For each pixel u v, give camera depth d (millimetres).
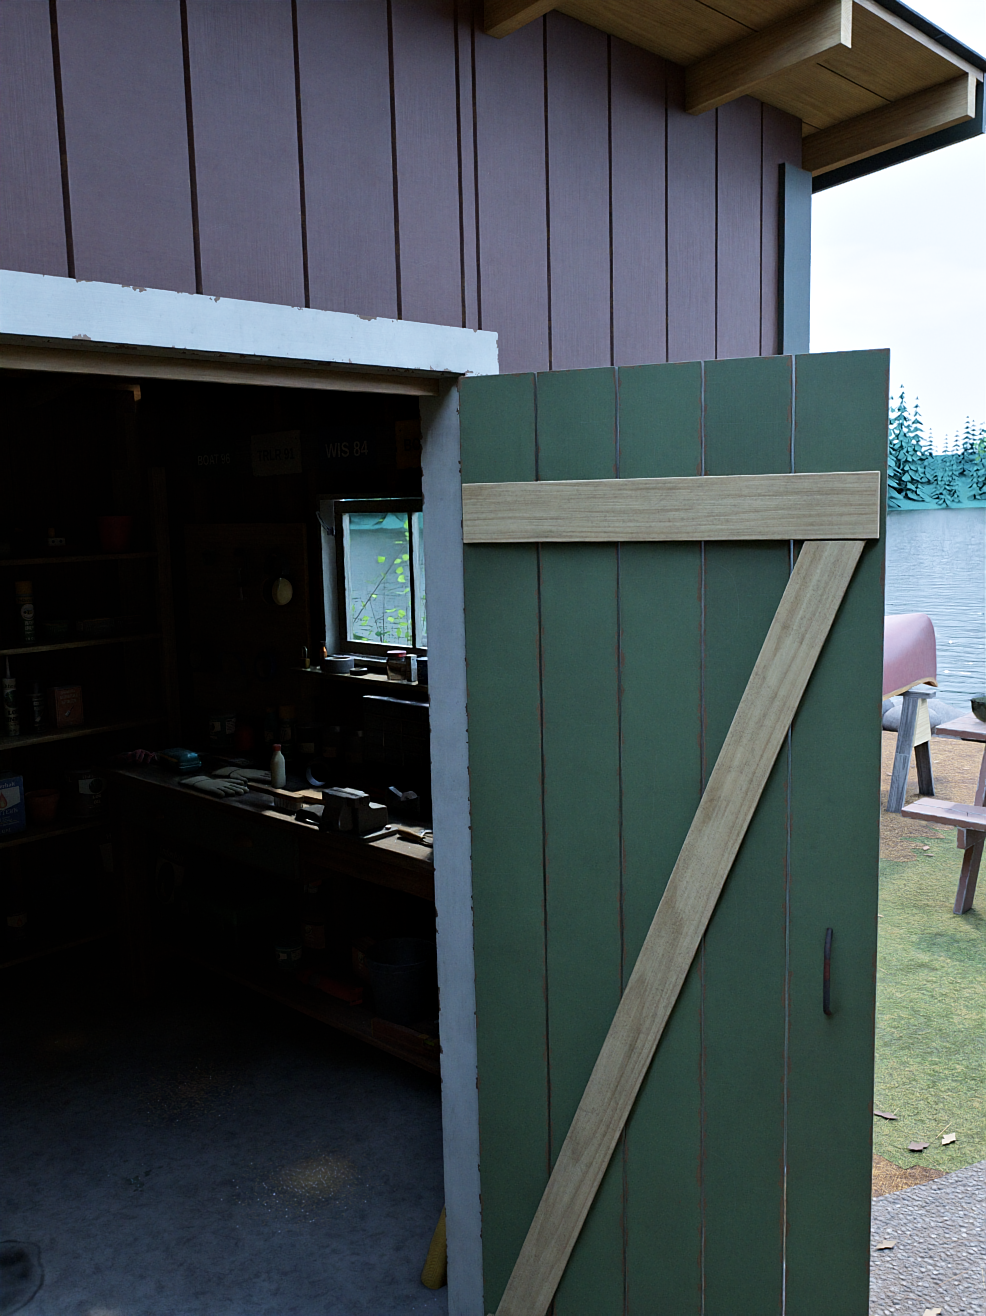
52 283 1459
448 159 1951
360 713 4160
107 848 4772
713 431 1809
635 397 1846
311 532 4105
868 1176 1880
